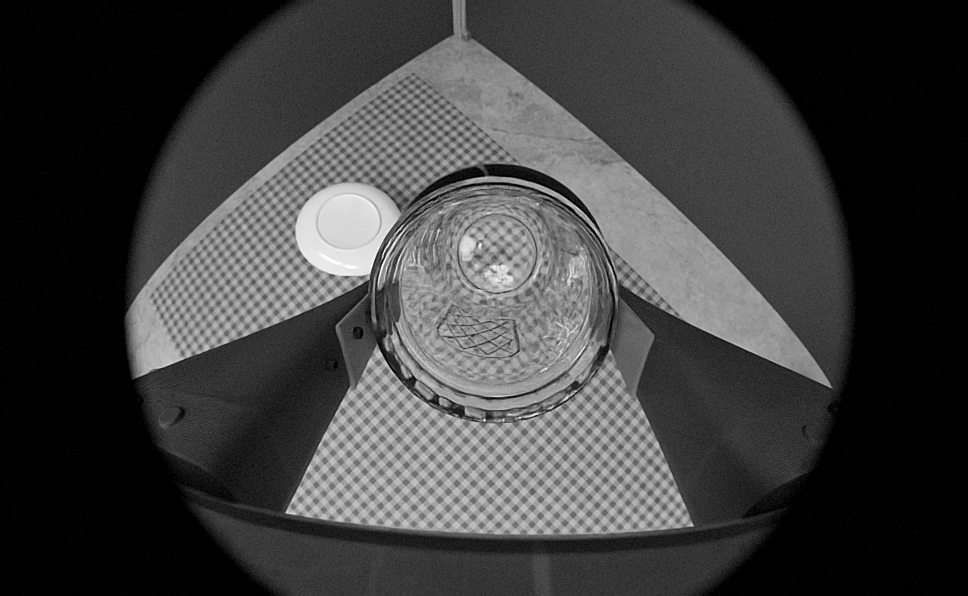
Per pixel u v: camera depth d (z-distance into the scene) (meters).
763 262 0.506
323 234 0.416
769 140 0.363
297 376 0.059
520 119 0.604
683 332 0.071
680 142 0.477
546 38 0.513
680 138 0.472
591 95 0.540
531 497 0.476
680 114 0.442
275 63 0.428
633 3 0.361
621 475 0.487
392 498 0.466
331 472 0.469
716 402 0.052
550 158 0.590
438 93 0.608
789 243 0.441
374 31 0.510
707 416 0.052
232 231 0.535
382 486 0.469
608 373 0.517
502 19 0.545
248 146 0.504
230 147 0.478
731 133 0.401
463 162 0.579
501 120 0.602
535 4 0.471
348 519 0.456
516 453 0.488
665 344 0.069
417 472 0.476
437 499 0.469
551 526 0.468
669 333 0.071
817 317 0.477
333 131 0.582
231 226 0.537
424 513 0.464
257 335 0.066
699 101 0.404
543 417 0.500
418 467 0.477
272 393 0.053
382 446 0.481
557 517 0.471
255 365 0.056
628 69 0.450
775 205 0.420
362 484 0.468
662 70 0.411
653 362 0.072
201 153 0.441
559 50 0.514
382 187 0.563
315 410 0.065
